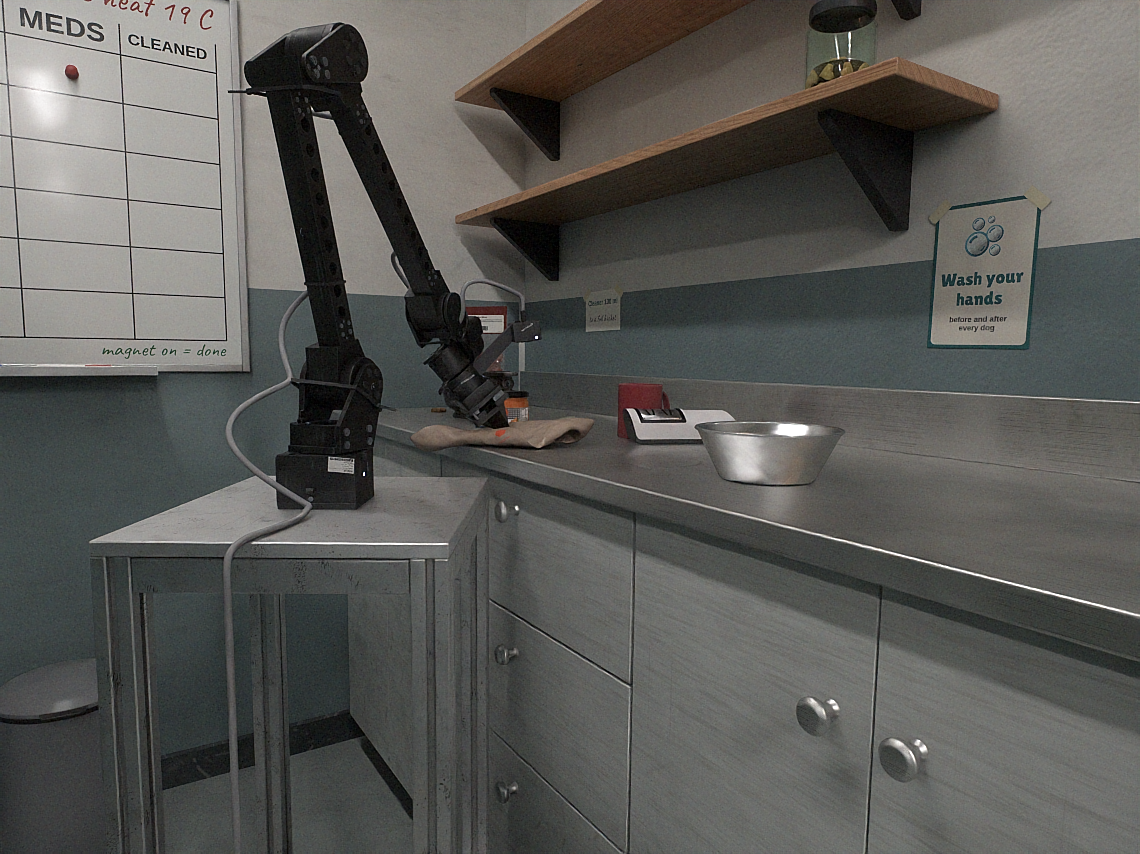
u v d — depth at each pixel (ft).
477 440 3.924
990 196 3.501
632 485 2.823
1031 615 1.620
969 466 3.417
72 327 5.248
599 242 6.149
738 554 2.450
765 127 3.744
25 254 5.066
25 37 4.957
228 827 5.420
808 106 3.424
